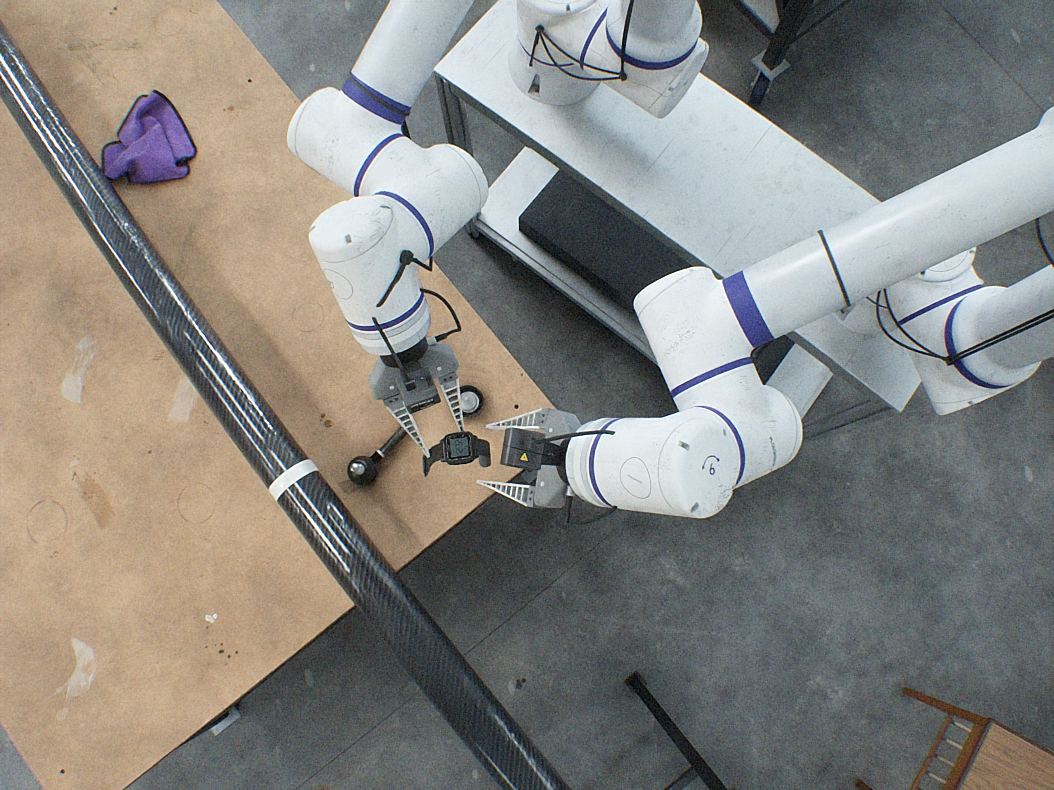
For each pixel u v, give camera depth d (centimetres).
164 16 169.9
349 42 270.2
